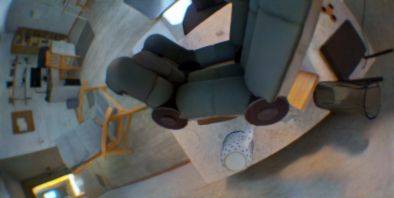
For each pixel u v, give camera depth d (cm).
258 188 40.9
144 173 173.1
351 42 20.9
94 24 208.2
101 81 195.2
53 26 196.6
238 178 56.9
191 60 6.7
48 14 154.8
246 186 46.8
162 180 124.2
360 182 10.7
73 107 215.4
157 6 131.0
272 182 39.0
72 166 90.1
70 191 416.3
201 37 39.5
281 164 45.3
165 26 150.2
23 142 84.7
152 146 163.9
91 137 128.1
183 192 73.2
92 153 113.7
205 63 6.8
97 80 199.8
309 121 30.4
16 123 79.9
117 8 182.2
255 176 49.9
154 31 155.3
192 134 41.8
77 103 223.9
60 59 205.5
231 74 5.7
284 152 51.7
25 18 89.1
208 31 38.7
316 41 28.3
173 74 5.9
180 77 6.1
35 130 122.1
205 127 40.3
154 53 6.2
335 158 24.9
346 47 22.0
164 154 158.6
